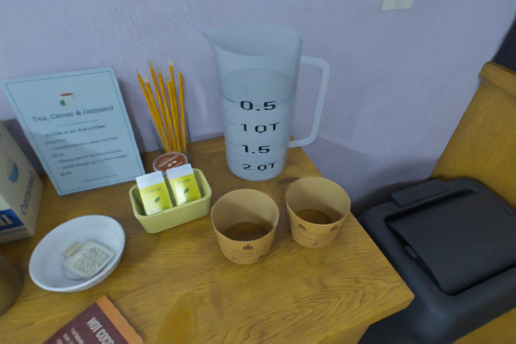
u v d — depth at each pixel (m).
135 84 0.481
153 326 0.347
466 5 0.638
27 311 0.353
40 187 0.479
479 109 0.851
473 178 0.918
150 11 0.425
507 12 0.698
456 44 0.701
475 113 0.865
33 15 0.379
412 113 0.805
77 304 0.361
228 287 0.383
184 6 0.437
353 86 0.662
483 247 0.687
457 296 0.615
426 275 0.645
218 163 0.547
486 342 1.018
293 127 0.672
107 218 0.412
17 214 0.396
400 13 0.587
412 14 0.600
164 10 0.430
